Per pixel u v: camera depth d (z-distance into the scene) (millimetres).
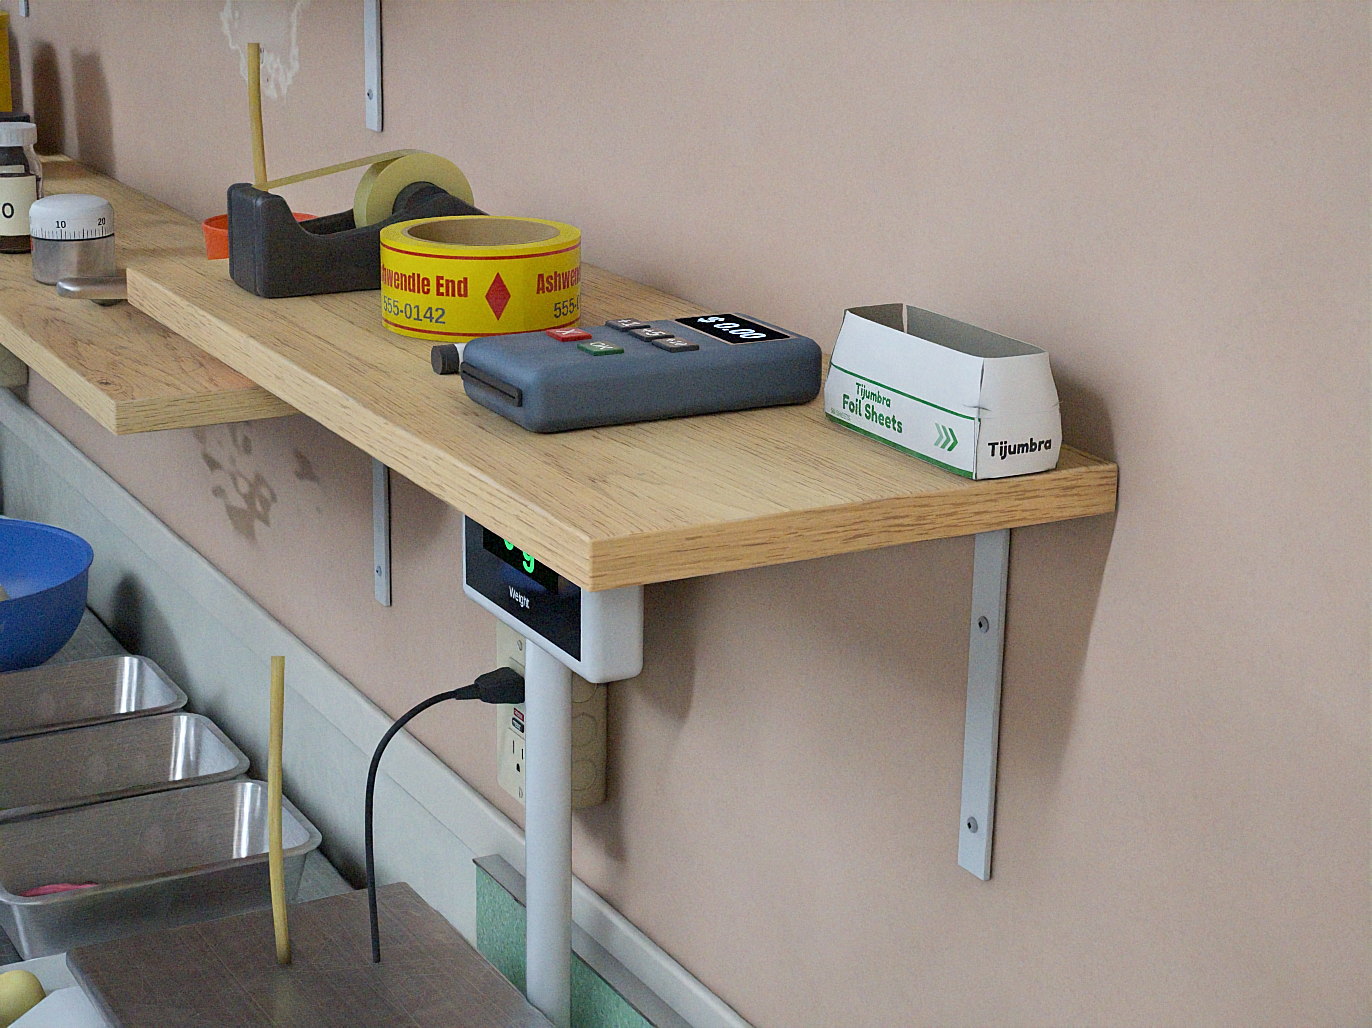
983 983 1167
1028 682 1104
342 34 1749
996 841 1143
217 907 1822
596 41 1401
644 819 1471
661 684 1429
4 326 1700
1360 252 888
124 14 2221
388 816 1864
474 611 1664
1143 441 1011
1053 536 1074
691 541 931
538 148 1486
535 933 1469
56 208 1795
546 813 1445
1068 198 1035
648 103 1355
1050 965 1116
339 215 1383
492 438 1048
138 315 1713
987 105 1078
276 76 1882
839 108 1184
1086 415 1043
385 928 1538
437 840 1779
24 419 2719
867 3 1151
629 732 1475
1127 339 1012
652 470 1002
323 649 1949
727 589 1344
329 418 1140
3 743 2020
